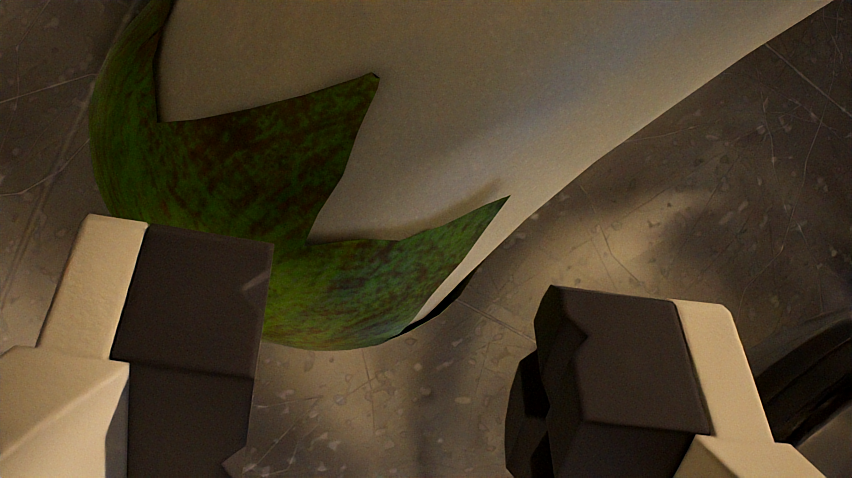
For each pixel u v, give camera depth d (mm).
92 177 155
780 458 73
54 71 150
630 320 83
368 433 177
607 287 179
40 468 65
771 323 190
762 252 185
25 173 153
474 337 176
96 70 151
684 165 176
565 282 177
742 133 177
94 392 68
